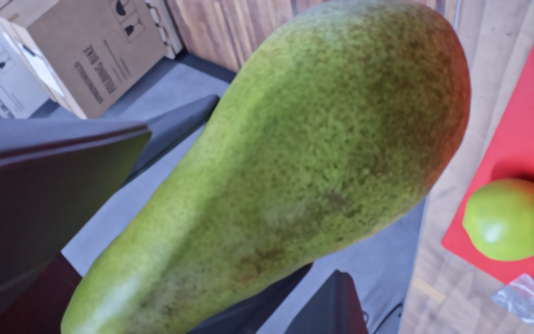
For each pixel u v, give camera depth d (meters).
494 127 0.348
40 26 2.003
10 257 0.054
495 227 0.334
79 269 2.033
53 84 2.327
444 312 0.656
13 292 0.062
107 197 0.072
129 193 2.204
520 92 0.304
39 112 2.759
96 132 0.057
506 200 0.332
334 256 1.750
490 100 0.332
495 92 0.324
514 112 0.320
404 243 1.701
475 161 0.391
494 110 0.336
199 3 2.215
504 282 0.485
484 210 0.342
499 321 0.560
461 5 0.295
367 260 1.705
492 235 0.337
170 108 2.461
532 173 0.348
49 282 0.146
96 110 2.426
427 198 0.494
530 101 0.303
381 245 1.722
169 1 2.390
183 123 0.101
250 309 0.109
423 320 0.734
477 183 0.405
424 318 0.725
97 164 0.059
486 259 0.479
